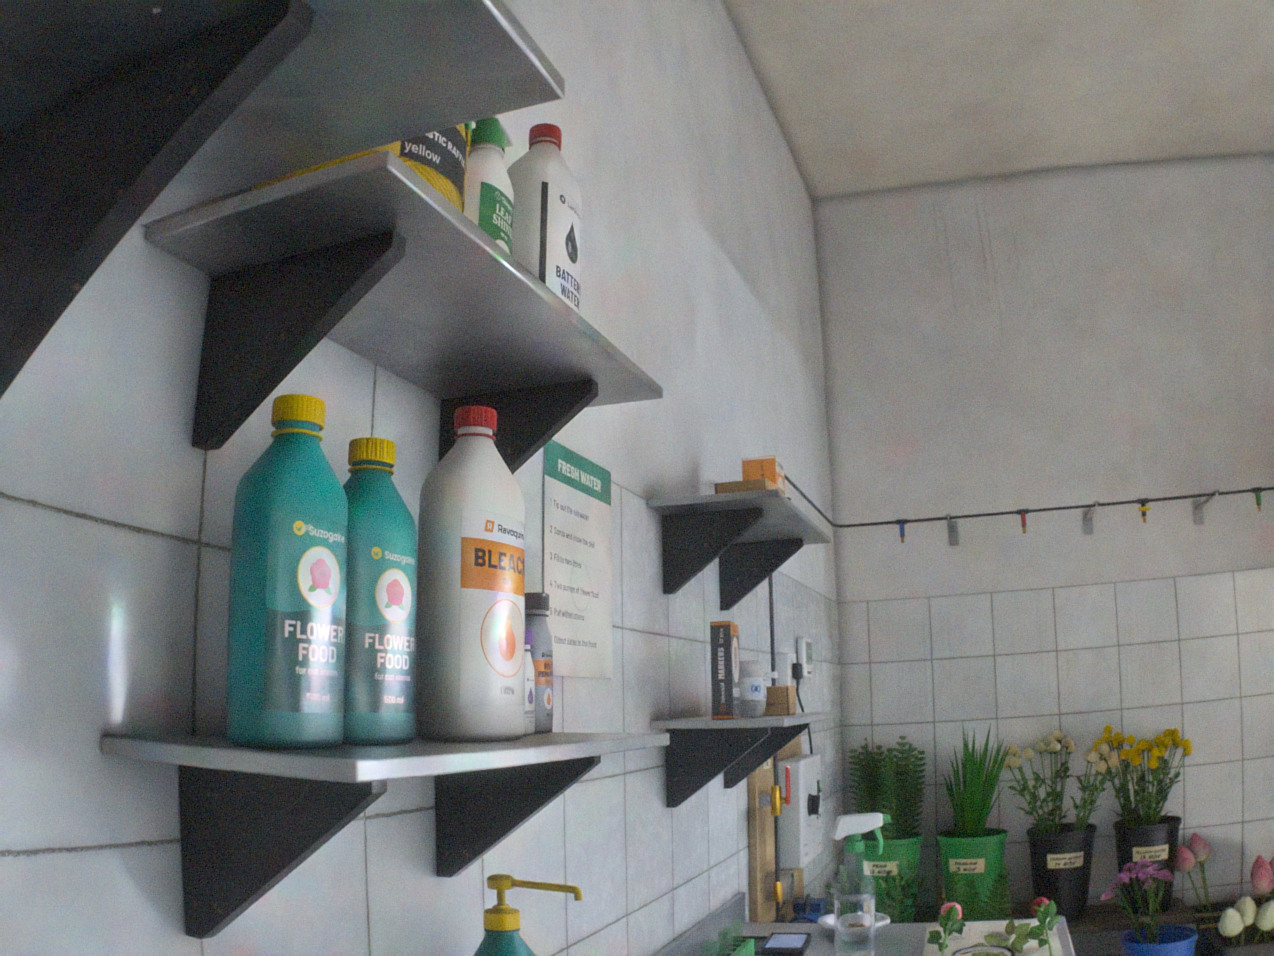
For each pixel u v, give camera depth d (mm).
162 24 356
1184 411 2949
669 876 1458
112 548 554
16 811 452
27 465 493
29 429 496
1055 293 3167
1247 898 2107
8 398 482
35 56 359
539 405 918
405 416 896
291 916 664
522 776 851
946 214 3347
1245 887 2576
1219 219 3012
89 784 509
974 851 2672
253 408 631
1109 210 3153
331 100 428
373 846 777
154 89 367
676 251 1792
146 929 528
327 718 542
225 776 568
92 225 361
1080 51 2555
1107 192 3166
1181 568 2862
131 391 579
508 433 923
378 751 538
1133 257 3096
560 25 1337
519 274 684
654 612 1500
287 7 347
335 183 543
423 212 585
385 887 783
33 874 454
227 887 553
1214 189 3034
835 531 3263
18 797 456
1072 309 3137
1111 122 2912
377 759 476
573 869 1140
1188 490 2899
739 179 2371
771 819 2033
